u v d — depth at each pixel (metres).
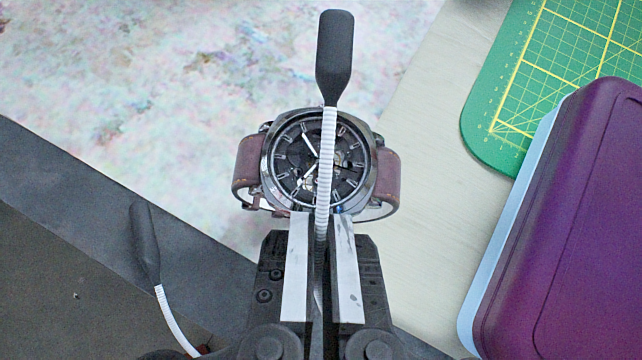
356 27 0.229
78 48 0.214
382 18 0.233
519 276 0.138
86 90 0.206
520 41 0.231
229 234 0.186
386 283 0.184
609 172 0.147
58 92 0.205
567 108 0.172
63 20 0.219
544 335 0.128
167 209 0.188
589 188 0.144
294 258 0.083
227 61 0.217
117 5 0.225
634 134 0.153
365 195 0.122
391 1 0.237
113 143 0.197
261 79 0.214
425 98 0.217
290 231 0.091
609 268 0.136
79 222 0.185
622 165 0.149
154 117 0.203
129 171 0.193
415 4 0.238
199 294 0.178
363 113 0.211
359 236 0.098
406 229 0.193
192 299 0.177
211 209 0.189
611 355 0.128
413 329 0.178
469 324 0.156
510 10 0.238
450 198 0.199
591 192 0.144
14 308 0.851
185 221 0.187
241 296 0.178
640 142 0.152
